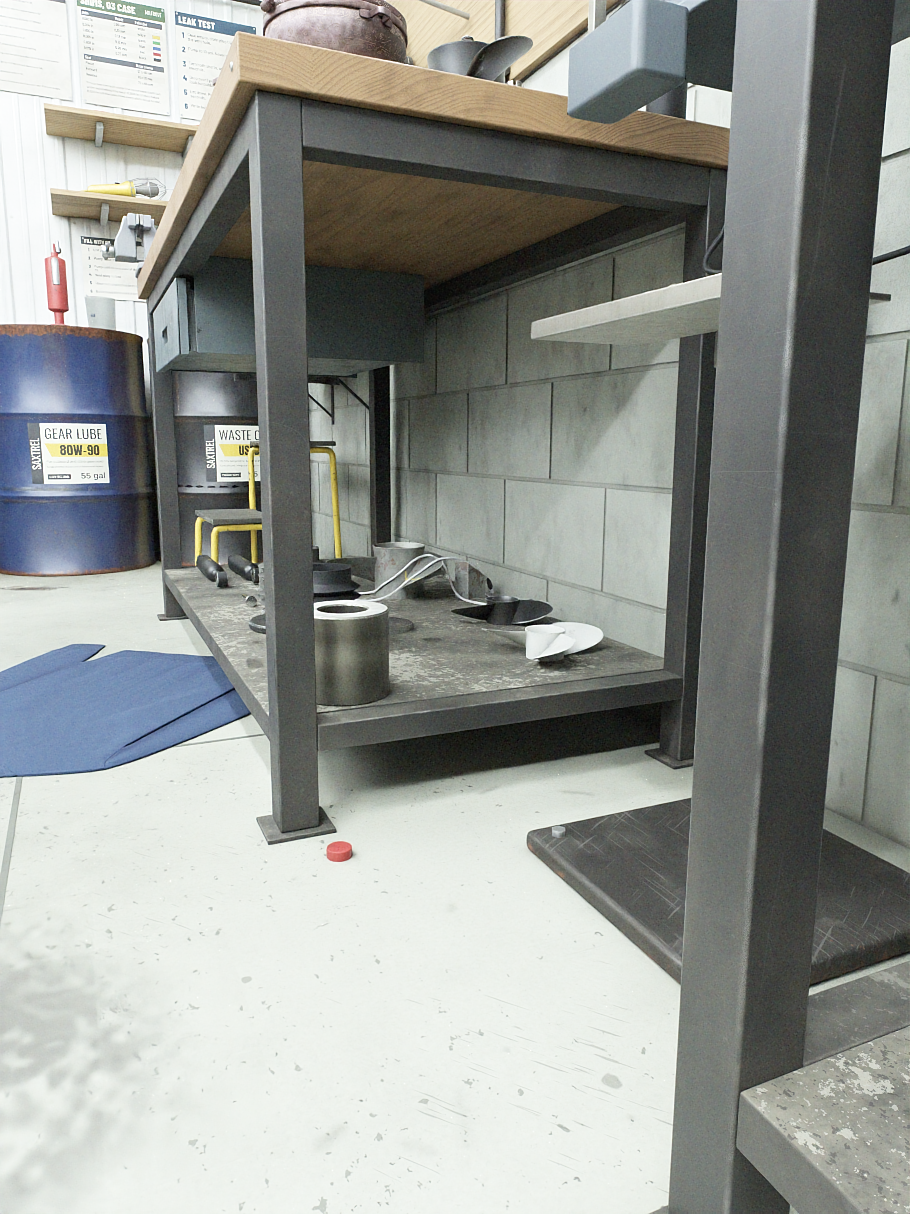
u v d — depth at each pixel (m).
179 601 1.985
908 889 0.884
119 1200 0.546
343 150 0.943
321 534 3.426
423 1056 0.675
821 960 0.764
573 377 1.646
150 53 3.446
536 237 1.536
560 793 1.184
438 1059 0.672
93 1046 0.684
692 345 1.197
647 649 1.481
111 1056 0.673
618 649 1.431
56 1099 0.629
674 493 1.255
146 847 1.021
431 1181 0.561
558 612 1.751
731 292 0.417
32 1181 0.559
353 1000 0.742
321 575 1.385
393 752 1.338
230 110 0.955
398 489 2.570
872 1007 0.523
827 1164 0.408
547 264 1.561
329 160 0.970
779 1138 0.429
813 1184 0.410
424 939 0.834
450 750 1.348
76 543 3.067
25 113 3.315
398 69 0.940
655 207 1.157
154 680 1.717
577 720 1.497
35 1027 0.706
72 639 2.092
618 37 0.748
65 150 3.389
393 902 0.901
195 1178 0.562
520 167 1.031
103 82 3.396
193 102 3.539
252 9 3.581
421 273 1.867
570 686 1.213
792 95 0.374
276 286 0.936
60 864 0.979
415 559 1.875
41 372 2.941
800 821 0.440
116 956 0.804
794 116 0.374
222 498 3.260
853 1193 0.393
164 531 2.287
